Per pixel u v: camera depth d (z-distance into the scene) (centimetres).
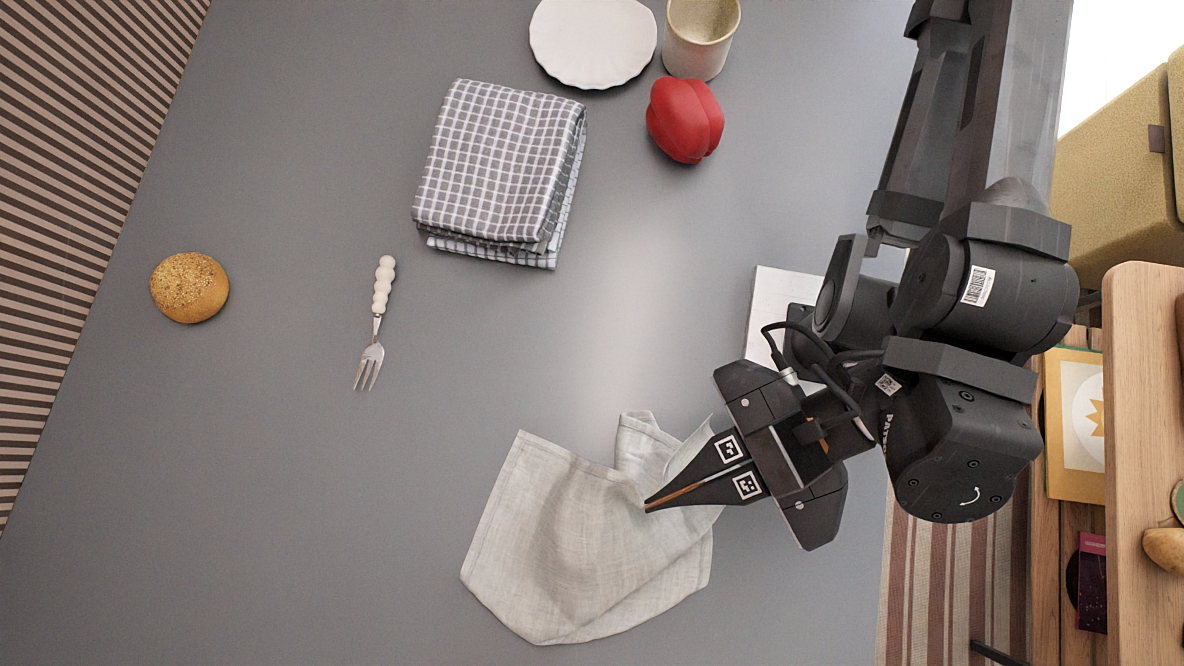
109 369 59.5
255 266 62.1
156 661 53.7
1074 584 112.5
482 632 54.6
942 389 30.7
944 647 125.2
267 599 55.0
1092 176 129.7
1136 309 99.1
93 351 59.9
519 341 60.7
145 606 54.7
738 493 44.0
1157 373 96.8
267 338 60.4
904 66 68.6
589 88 65.0
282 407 58.9
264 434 58.3
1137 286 100.0
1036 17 34.2
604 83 65.7
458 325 61.0
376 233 63.1
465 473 57.8
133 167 62.9
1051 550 114.2
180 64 66.5
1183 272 100.7
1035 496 116.4
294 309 61.2
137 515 56.5
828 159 65.8
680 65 64.2
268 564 55.7
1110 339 98.5
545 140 58.0
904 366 32.4
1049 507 116.0
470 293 61.8
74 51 54.6
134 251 62.3
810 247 63.5
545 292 61.9
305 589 55.2
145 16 61.2
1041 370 122.0
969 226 31.1
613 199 64.4
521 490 57.4
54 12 52.3
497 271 62.4
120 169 61.5
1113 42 159.8
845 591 55.9
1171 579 89.7
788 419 35.5
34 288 54.9
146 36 61.7
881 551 56.7
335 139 65.5
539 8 67.1
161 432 58.2
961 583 128.1
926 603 127.1
